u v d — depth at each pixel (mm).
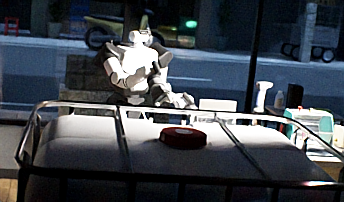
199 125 2841
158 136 2577
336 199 2091
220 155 2389
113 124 2702
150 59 3988
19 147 2112
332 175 3454
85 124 2653
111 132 2566
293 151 2557
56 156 2189
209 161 2301
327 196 2149
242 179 2017
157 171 2126
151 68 3497
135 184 1987
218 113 3031
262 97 3674
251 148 2535
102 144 2378
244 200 2092
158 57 4096
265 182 2027
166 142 2441
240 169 2235
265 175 2163
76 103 2926
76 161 2139
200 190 2101
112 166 2125
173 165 2226
